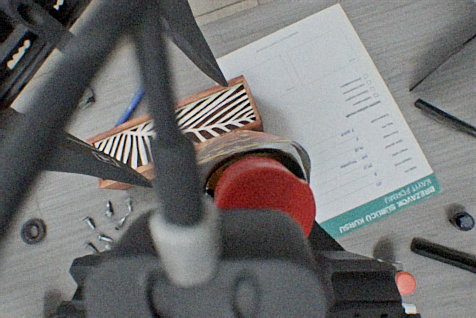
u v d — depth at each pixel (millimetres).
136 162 392
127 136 401
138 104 462
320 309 57
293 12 450
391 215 397
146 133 395
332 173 413
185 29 155
